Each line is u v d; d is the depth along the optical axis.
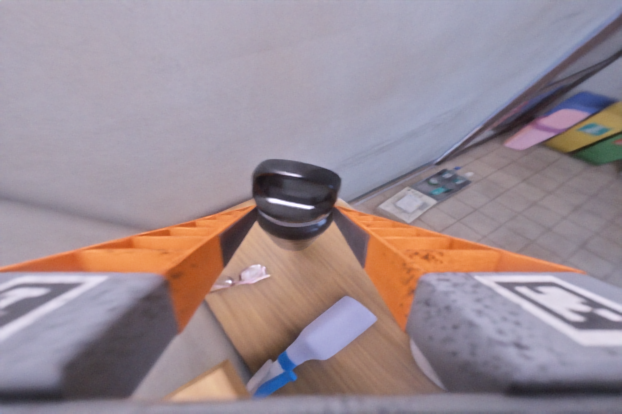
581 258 1.215
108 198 0.327
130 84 0.207
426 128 0.803
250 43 0.227
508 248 1.260
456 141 1.365
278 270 0.455
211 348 0.332
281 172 0.096
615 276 1.153
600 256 1.219
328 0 0.226
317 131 0.448
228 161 0.391
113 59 0.184
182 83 0.229
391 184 1.569
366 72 0.358
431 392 0.336
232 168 0.417
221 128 0.312
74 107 0.201
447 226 1.355
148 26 0.176
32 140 0.209
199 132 0.299
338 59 0.304
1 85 0.165
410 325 0.050
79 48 0.168
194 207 0.481
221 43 0.213
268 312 0.408
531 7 0.424
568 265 1.194
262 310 0.411
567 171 1.599
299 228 0.159
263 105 0.312
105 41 0.172
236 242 0.097
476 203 1.452
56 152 0.230
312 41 0.260
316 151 0.528
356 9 0.251
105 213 0.354
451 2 0.312
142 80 0.209
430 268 0.062
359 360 0.362
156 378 0.225
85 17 0.155
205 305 0.418
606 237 1.285
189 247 0.072
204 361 0.299
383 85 0.416
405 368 0.354
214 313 0.410
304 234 0.162
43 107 0.190
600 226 1.328
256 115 0.323
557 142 1.691
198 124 0.286
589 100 1.561
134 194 0.347
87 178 0.277
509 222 1.361
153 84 0.217
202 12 0.185
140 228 0.449
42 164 0.234
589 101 1.564
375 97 0.440
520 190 1.507
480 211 1.414
